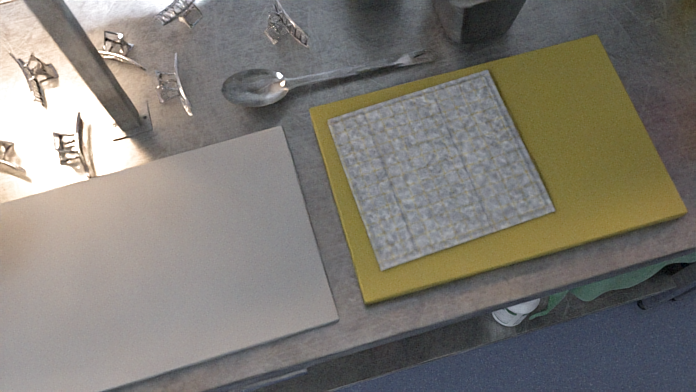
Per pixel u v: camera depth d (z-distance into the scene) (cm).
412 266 85.1
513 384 167.6
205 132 96.4
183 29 103.5
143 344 83.7
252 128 96.3
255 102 96.8
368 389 168.5
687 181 90.6
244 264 87.2
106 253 88.6
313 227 90.1
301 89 98.5
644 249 87.2
